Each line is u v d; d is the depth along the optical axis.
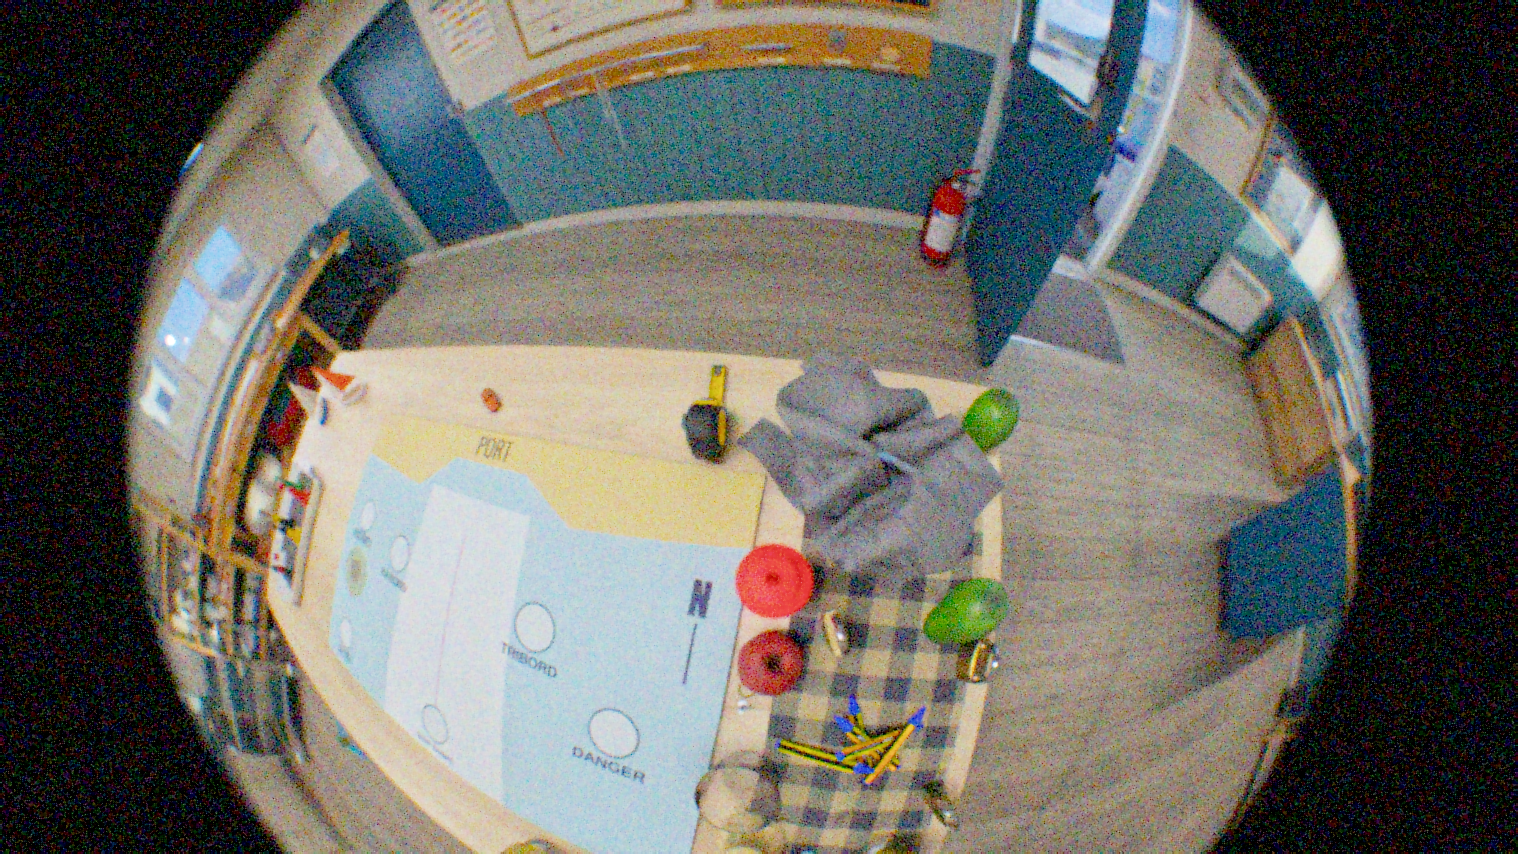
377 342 1.966
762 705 0.354
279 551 0.489
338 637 0.395
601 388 0.543
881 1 0.667
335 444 0.605
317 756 0.670
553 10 0.738
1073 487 1.079
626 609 0.407
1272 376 0.767
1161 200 0.847
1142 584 0.869
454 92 1.028
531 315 1.711
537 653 0.389
